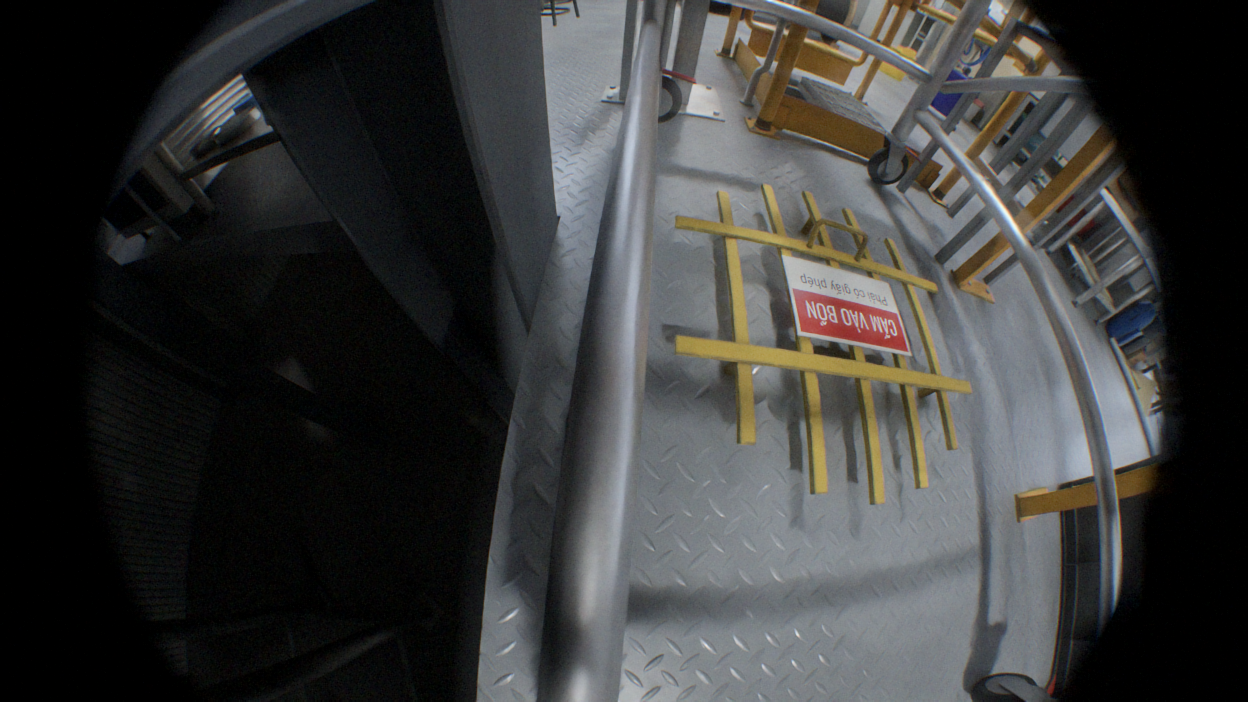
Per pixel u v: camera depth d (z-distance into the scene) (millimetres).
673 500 364
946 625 293
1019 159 2066
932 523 360
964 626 288
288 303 3735
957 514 366
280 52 113
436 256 452
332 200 239
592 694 92
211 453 2687
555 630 105
